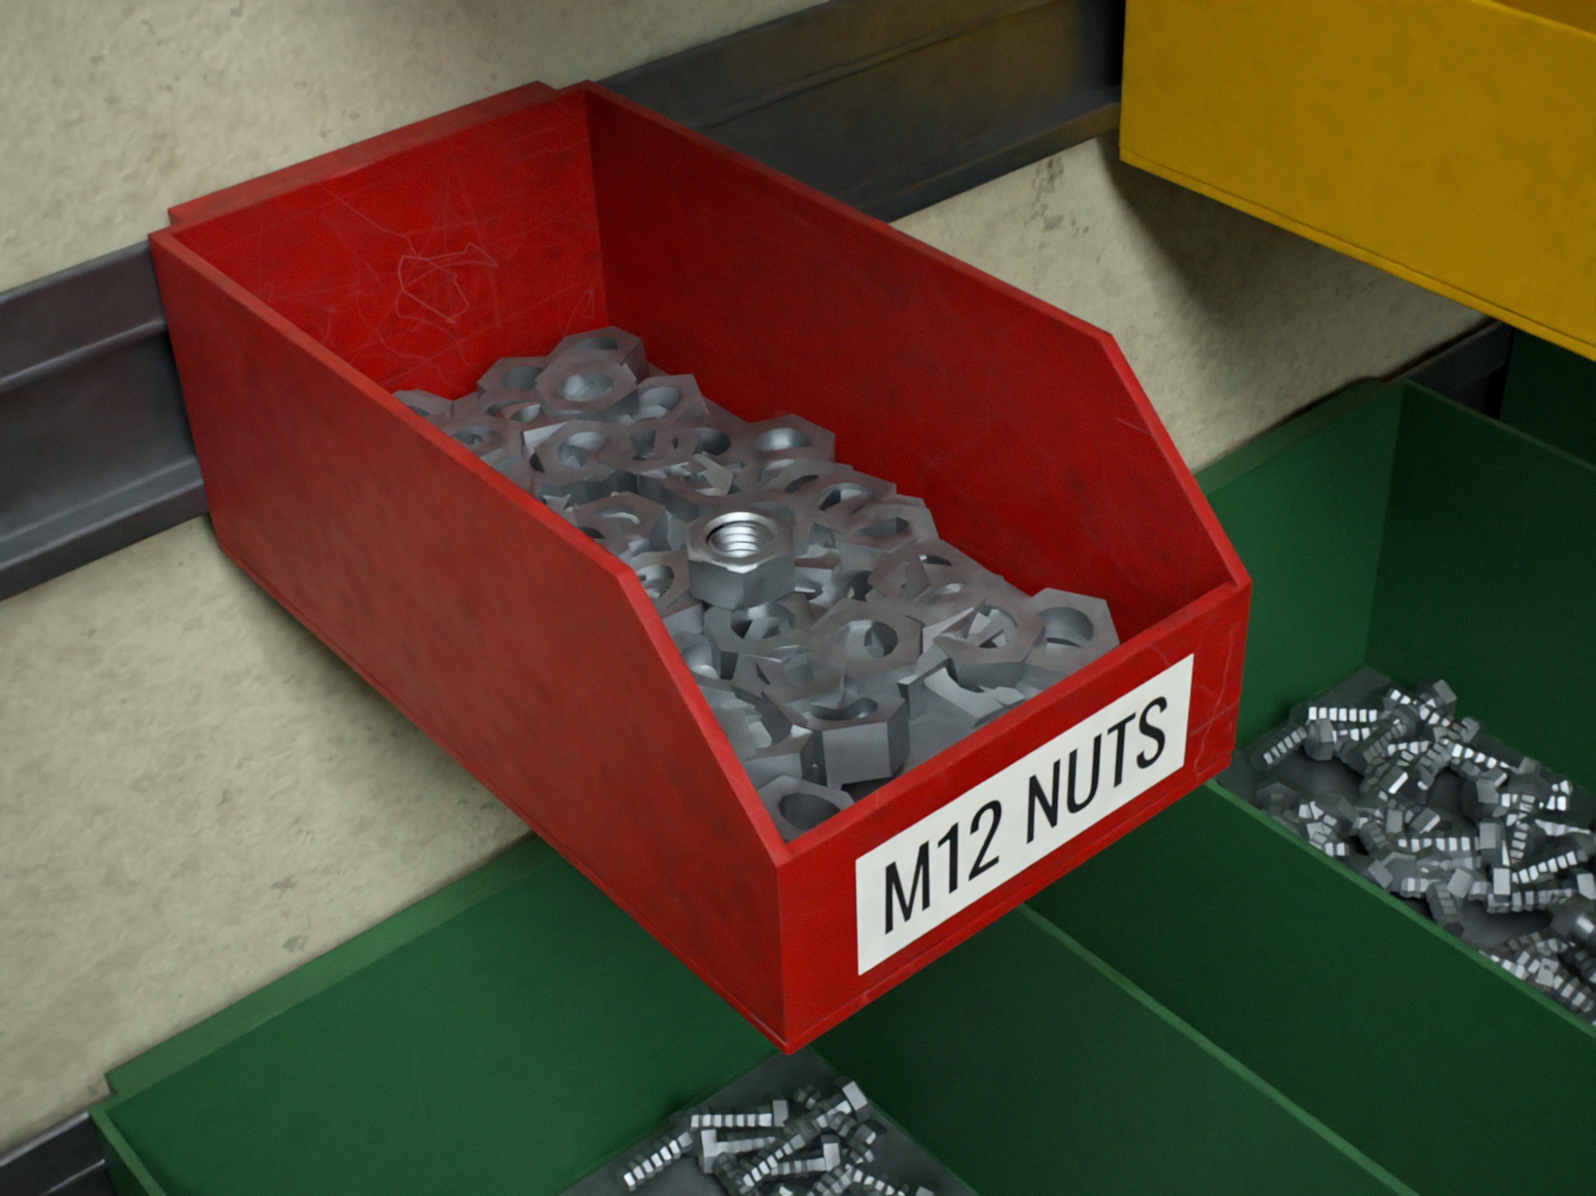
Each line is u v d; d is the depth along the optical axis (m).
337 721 0.519
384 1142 0.570
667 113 0.491
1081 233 0.621
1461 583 0.756
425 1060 0.567
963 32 0.540
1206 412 0.699
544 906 0.570
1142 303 0.654
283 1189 0.553
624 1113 0.634
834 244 0.419
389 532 0.382
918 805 0.334
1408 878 0.699
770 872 0.320
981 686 0.382
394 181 0.446
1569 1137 0.521
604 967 0.598
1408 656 0.791
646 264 0.477
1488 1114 0.541
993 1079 0.588
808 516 0.415
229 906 0.522
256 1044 0.524
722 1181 0.618
